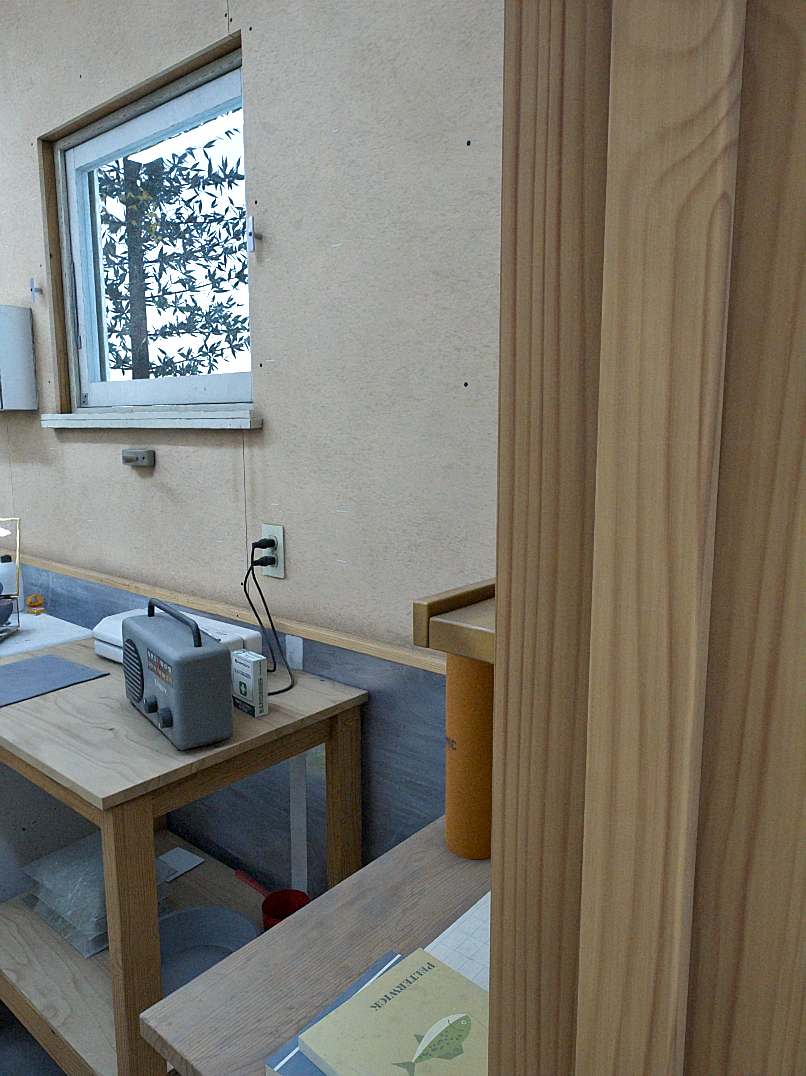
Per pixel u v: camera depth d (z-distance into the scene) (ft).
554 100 0.699
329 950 2.117
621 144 0.624
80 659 5.476
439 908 2.298
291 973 2.029
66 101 6.514
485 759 2.503
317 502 5.070
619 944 0.714
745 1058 0.688
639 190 0.619
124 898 3.632
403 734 4.672
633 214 0.625
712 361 0.602
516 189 0.734
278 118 4.883
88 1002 4.576
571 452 0.729
